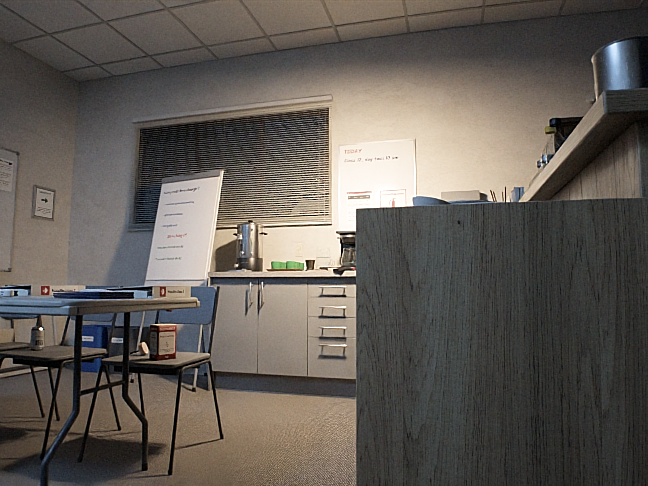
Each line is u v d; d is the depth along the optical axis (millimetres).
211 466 1977
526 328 619
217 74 4401
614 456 576
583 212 613
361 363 673
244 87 4311
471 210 651
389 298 670
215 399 2315
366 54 4027
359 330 678
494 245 639
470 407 628
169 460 2036
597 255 603
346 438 2378
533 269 623
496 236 639
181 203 3958
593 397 589
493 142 3680
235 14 3669
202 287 2505
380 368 665
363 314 678
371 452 657
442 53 3852
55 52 4203
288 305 3383
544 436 600
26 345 2601
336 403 3125
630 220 596
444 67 3837
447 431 633
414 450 642
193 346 4209
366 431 662
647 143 618
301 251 4014
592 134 687
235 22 3783
